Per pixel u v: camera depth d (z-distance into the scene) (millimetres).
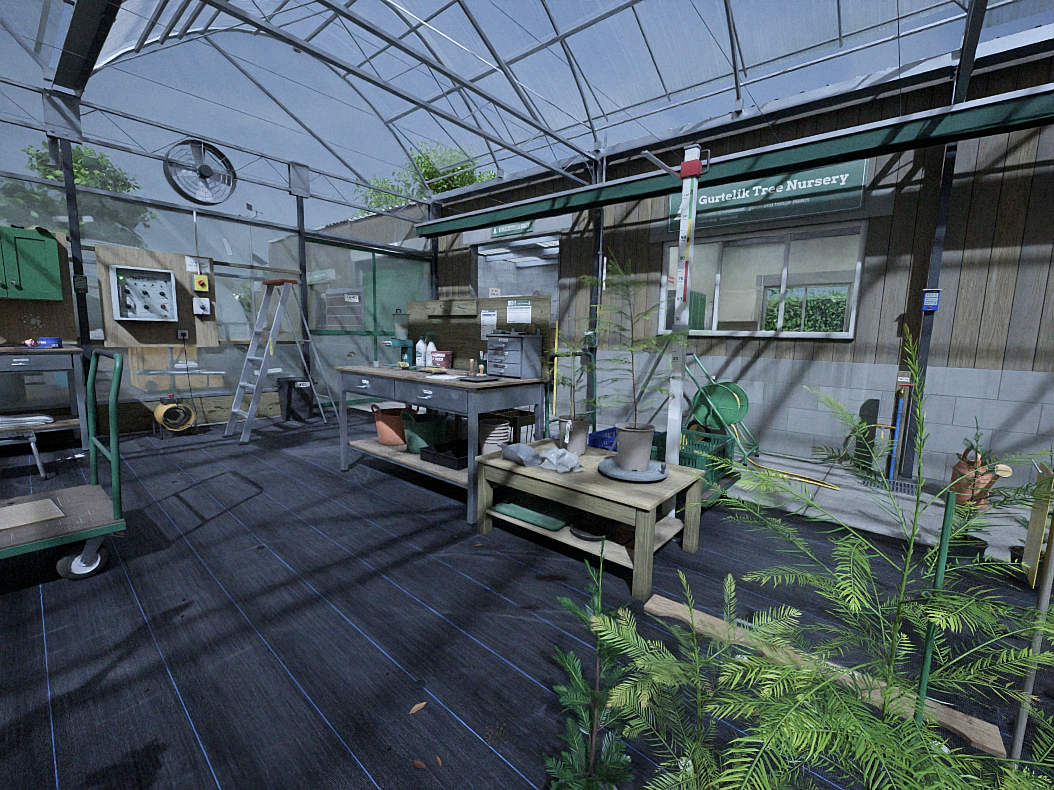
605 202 4751
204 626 1622
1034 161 3116
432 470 2792
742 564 2163
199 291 4772
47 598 1763
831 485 3341
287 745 1168
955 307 3432
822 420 4044
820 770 1137
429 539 2342
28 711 1251
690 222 2201
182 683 1361
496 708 1300
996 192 3243
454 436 3741
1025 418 3245
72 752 1134
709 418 4044
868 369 3802
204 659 1461
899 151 3304
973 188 3316
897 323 3656
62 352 3605
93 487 2306
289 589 1864
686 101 4308
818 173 3899
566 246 5637
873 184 3681
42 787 1047
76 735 1182
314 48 2651
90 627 1603
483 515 2413
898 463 3520
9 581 1872
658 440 2876
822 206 3900
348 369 3183
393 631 1620
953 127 2969
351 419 5401
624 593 1895
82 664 1428
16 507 2017
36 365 3509
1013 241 3210
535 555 2199
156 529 2380
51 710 1256
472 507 2491
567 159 5318
